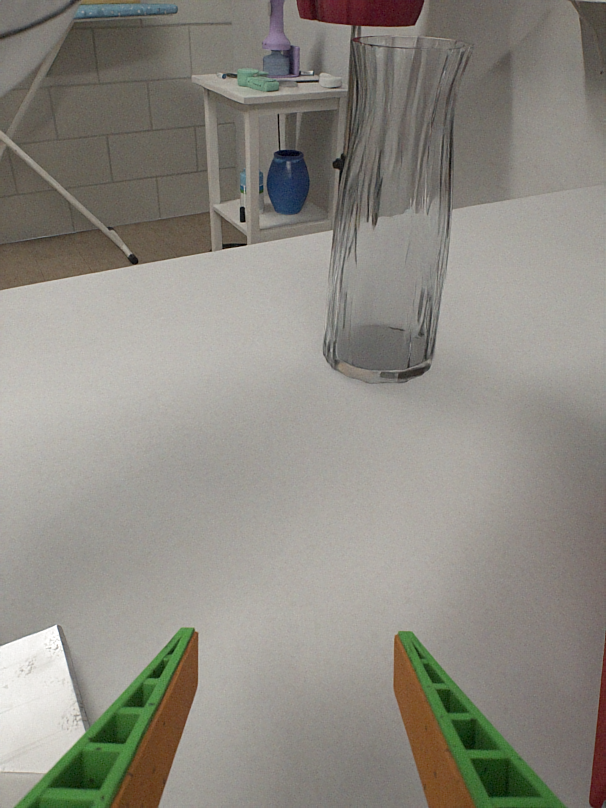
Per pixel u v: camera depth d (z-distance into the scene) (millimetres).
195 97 2743
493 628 272
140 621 271
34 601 278
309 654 260
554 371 445
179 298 524
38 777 202
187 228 2867
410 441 376
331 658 259
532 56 1396
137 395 409
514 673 255
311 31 2144
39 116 2491
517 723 238
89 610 275
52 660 241
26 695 229
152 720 117
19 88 2408
